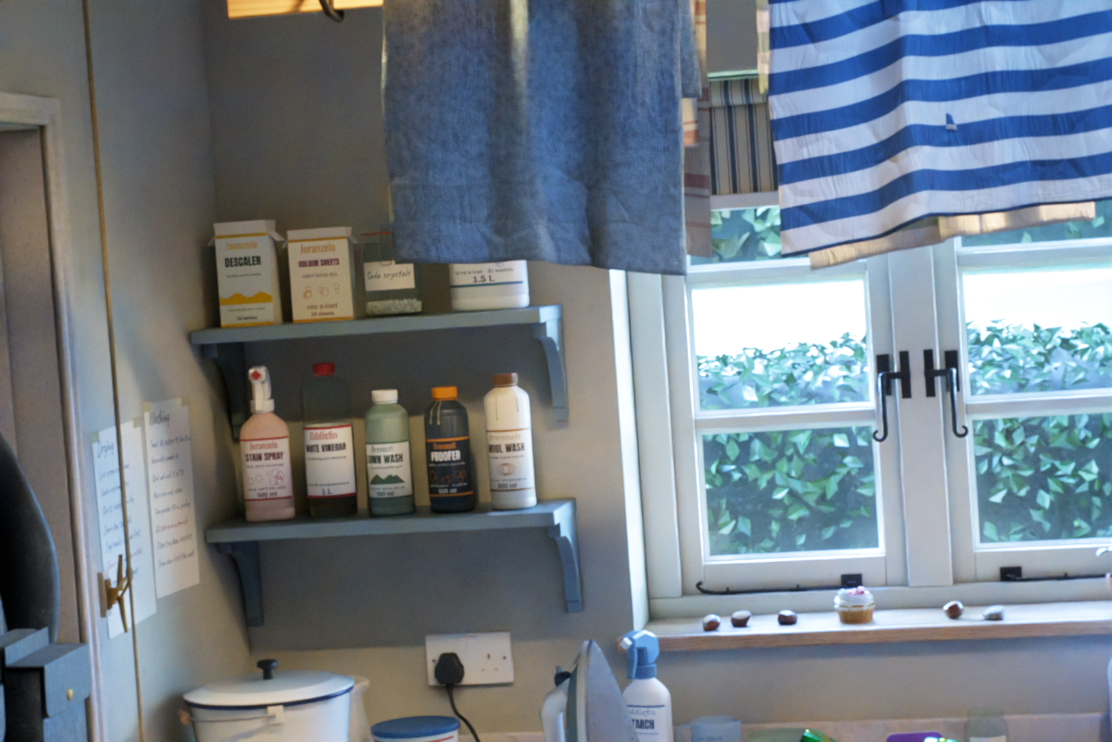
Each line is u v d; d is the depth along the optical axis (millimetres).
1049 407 4371
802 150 2887
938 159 2855
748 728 4266
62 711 3335
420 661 4380
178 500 4105
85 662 3421
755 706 4286
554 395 4283
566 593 4300
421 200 3080
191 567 4149
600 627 4323
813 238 2891
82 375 3726
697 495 4479
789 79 2885
